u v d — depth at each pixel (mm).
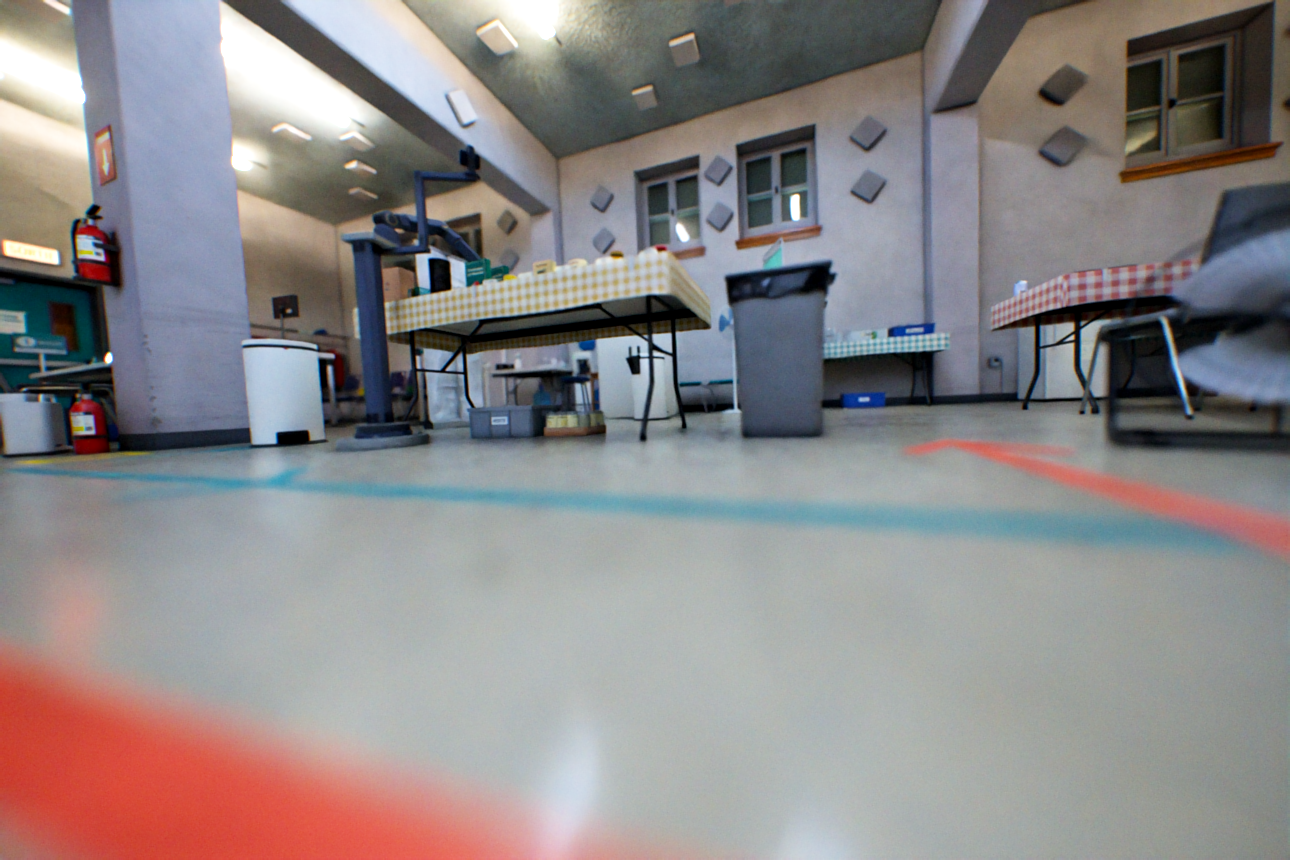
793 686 199
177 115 2244
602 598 297
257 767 164
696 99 4899
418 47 3738
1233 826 128
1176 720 169
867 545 379
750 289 1420
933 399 4292
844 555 358
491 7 3674
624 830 135
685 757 162
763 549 380
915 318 4493
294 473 1028
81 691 216
